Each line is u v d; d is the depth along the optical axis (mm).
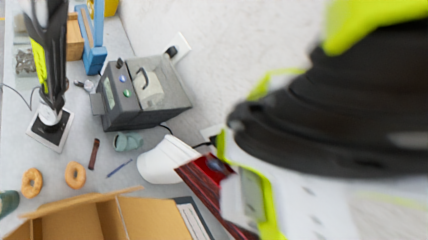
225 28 365
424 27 72
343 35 77
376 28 77
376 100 83
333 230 101
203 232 388
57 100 287
